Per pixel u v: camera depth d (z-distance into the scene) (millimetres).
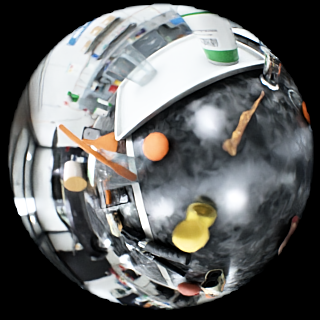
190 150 156
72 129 3537
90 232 1786
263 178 77
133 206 234
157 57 246
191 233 73
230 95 112
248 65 54
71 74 1130
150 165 207
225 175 117
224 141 122
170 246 151
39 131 1860
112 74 1645
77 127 3619
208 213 115
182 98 172
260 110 78
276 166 62
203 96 144
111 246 297
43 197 2098
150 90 233
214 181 126
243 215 86
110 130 376
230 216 100
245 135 101
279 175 55
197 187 142
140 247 159
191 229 76
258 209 71
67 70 874
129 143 265
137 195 226
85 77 1600
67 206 1606
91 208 586
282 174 51
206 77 113
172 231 156
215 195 122
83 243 1321
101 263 2728
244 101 96
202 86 139
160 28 705
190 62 157
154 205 190
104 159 172
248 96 90
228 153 117
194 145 152
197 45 137
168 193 173
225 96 118
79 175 617
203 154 142
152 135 163
